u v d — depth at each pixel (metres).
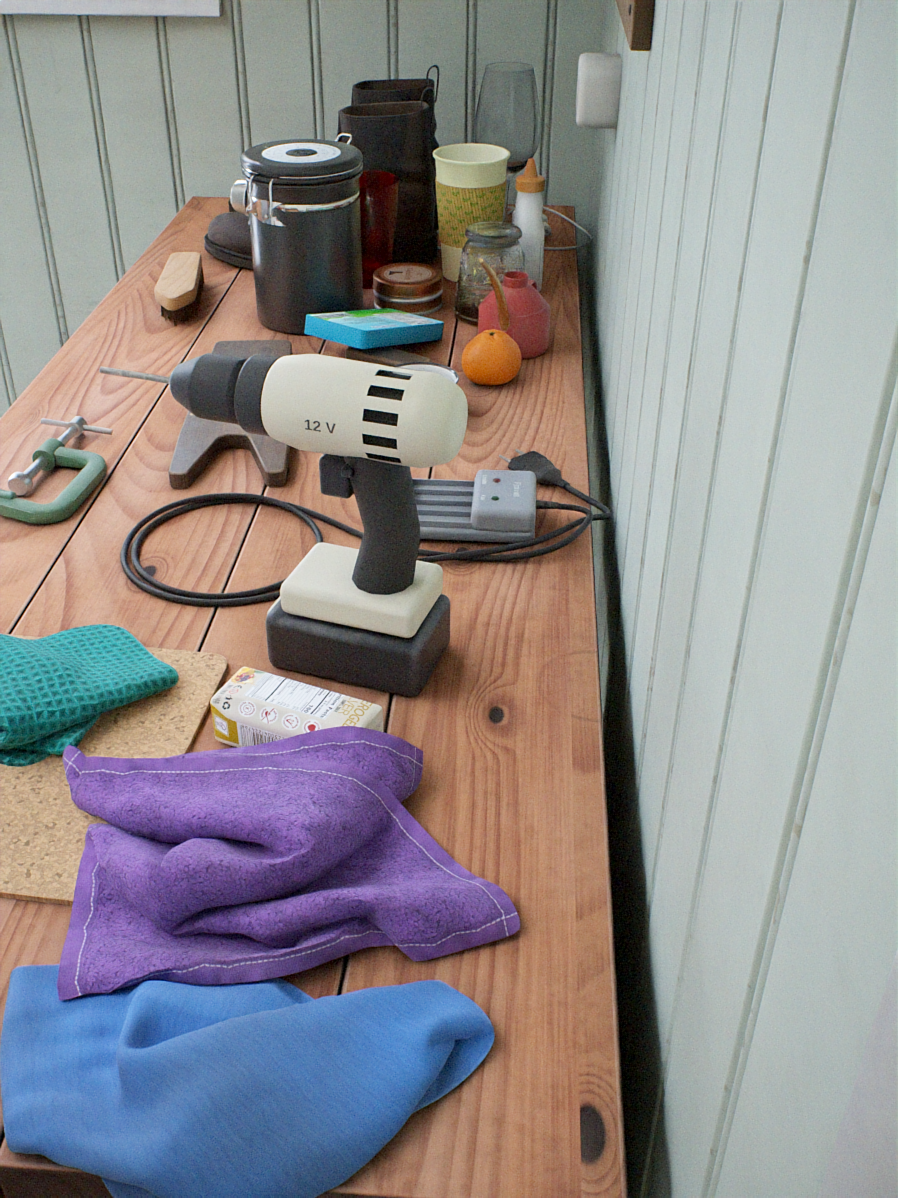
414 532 0.777
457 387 0.723
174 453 1.077
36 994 0.606
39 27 1.714
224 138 1.779
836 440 0.330
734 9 0.538
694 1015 0.519
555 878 0.682
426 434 0.710
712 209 0.577
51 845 0.697
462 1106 0.565
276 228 1.283
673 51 0.771
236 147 1.785
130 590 0.923
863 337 0.308
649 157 0.899
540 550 0.953
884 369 0.289
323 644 0.811
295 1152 0.525
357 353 1.244
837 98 0.354
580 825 0.716
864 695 0.292
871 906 0.278
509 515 0.959
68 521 1.009
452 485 1.028
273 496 1.045
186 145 1.789
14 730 0.735
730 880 0.452
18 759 0.753
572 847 0.702
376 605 0.786
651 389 0.807
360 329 1.216
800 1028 0.338
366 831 0.685
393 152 1.450
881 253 0.296
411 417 0.707
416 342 1.296
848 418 0.319
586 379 1.644
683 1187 0.526
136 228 1.864
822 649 0.334
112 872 0.641
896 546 0.273
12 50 1.735
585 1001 0.613
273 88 1.734
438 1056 0.569
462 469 1.086
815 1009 0.323
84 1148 0.520
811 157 0.377
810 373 0.364
